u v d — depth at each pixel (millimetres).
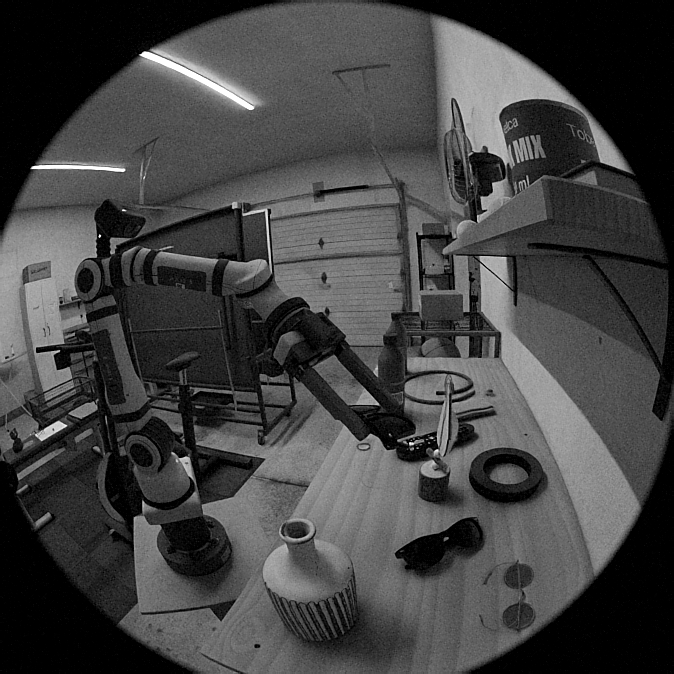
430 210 4216
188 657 641
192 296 2316
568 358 501
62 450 2116
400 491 528
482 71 642
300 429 2636
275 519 1599
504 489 447
